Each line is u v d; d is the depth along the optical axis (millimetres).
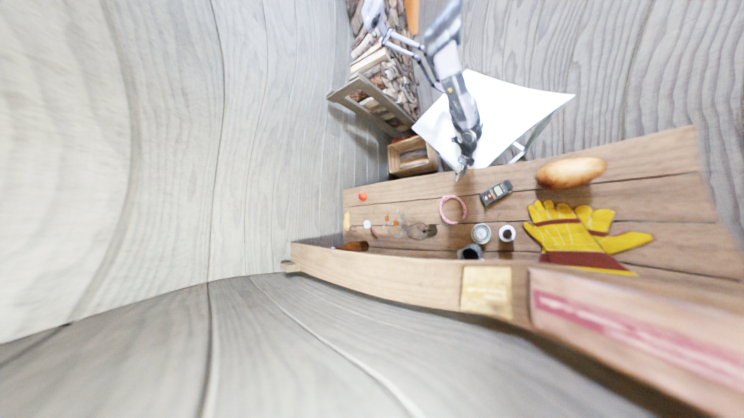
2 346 475
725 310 247
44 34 539
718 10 994
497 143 821
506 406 225
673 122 966
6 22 523
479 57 1472
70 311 508
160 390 270
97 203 520
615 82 1056
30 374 372
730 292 459
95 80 553
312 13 1182
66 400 303
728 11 984
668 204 481
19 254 483
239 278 714
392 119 1647
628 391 289
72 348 408
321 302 576
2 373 393
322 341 344
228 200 732
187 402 245
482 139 876
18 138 495
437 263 461
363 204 1196
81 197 512
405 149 1944
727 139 920
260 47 869
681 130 489
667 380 247
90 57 559
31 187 492
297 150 1079
